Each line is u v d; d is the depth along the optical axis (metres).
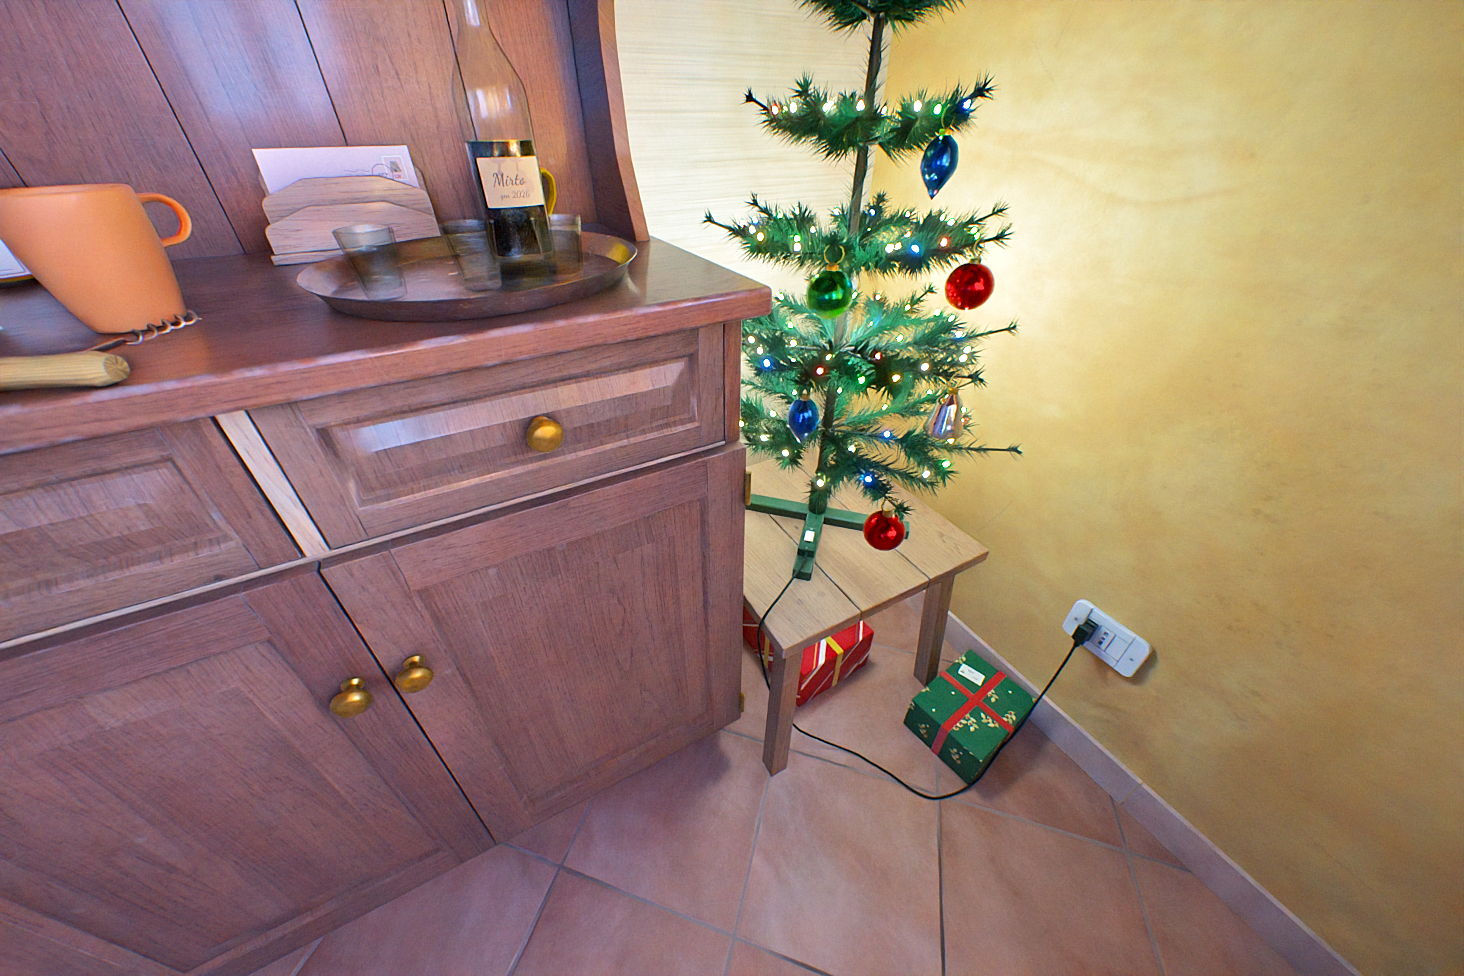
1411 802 0.596
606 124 0.680
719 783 0.961
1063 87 0.709
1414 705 0.572
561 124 0.749
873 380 0.611
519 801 0.762
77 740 0.427
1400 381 0.519
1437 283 0.484
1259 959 0.753
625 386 0.521
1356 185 0.510
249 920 0.627
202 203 0.622
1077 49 0.683
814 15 0.844
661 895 0.823
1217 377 0.647
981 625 1.118
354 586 0.471
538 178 0.545
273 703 0.496
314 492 0.431
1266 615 0.668
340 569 0.457
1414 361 0.508
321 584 0.455
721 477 0.619
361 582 0.472
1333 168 0.520
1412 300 0.499
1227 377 0.638
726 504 0.647
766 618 0.785
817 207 1.024
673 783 0.962
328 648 0.490
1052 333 0.813
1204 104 0.590
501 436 0.484
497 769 0.701
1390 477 0.542
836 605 0.804
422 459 0.460
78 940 0.529
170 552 0.408
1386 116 0.484
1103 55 0.660
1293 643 0.652
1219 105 0.580
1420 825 0.594
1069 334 0.790
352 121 0.646
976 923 0.790
